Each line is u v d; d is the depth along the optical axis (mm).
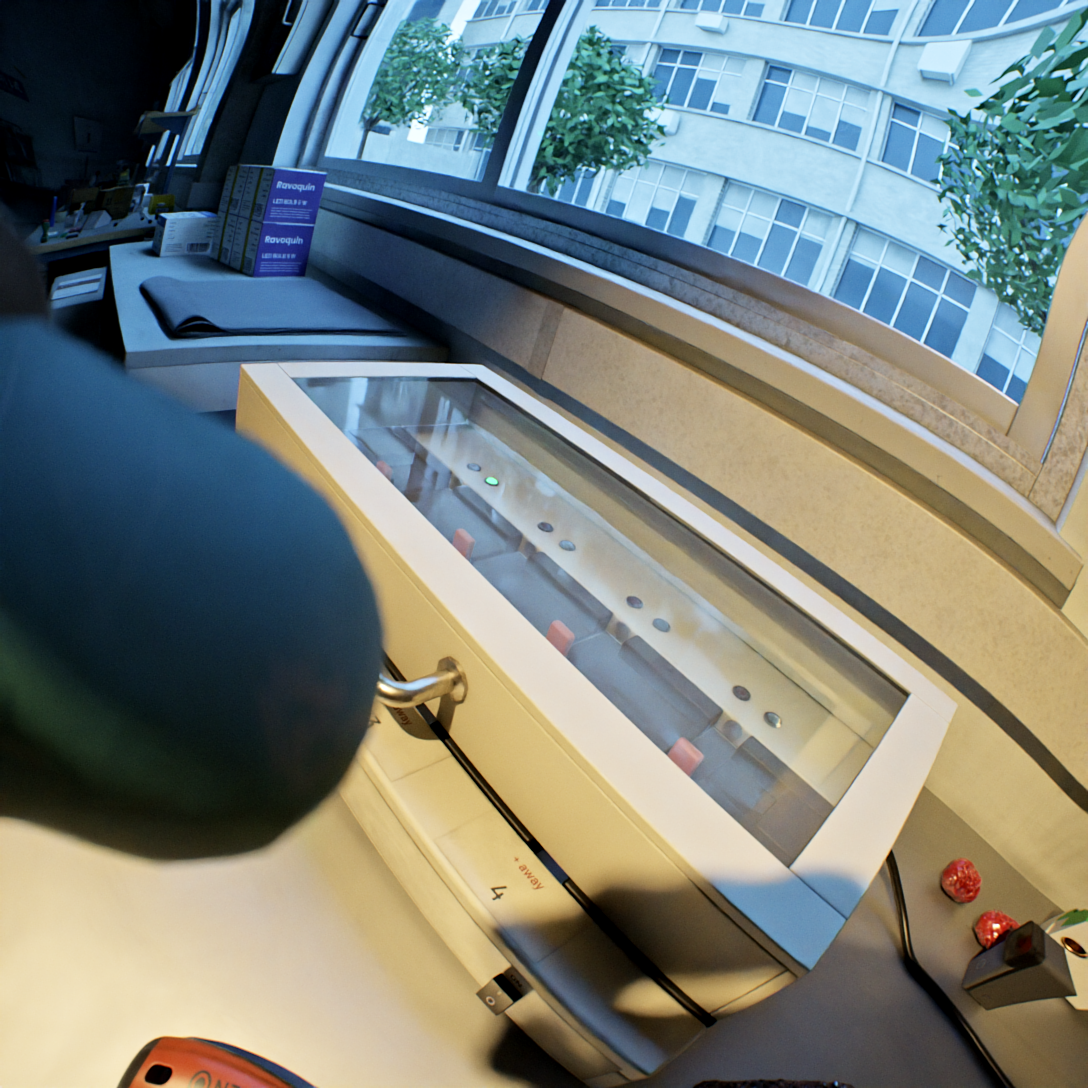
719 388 474
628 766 192
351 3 917
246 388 376
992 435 390
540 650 229
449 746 249
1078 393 315
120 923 164
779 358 434
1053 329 325
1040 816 318
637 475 412
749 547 369
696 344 484
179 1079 113
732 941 156
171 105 3462
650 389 523
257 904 212
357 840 258
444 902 207
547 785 207
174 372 520
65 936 145
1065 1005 228
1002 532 332
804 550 445
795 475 440
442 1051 179
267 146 1183
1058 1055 206
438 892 209
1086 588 294
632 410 541
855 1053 190
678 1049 153
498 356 696
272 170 728
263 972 184
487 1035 192
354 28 951
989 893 298
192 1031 139
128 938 160
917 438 368
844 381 465
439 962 218
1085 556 293
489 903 192
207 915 196
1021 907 284
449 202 812
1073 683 288
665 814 179
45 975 134
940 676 396
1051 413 348
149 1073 115
